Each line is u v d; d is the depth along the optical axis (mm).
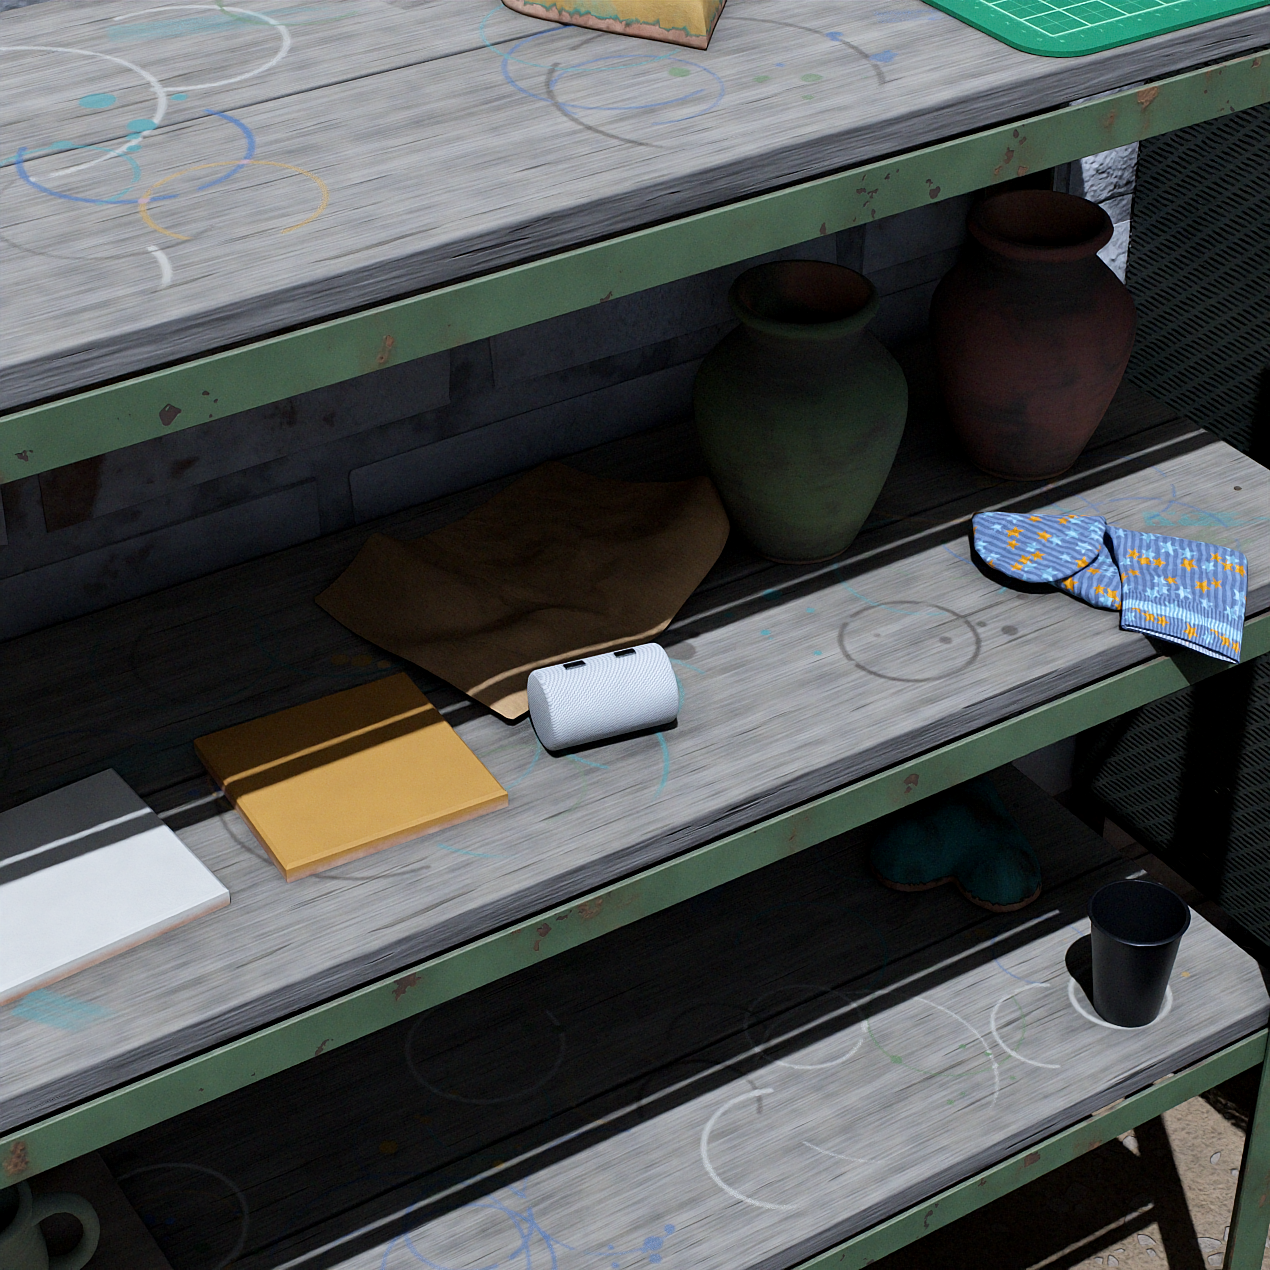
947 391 1695
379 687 1520
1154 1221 2262
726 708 1520
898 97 1286
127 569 1629
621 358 1766
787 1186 1731
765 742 1493
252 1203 1721
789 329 1538
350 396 1658
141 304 1116
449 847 1419
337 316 1627
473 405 1718
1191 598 1595
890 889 1974
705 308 1782
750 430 1564
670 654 1563
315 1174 1742
